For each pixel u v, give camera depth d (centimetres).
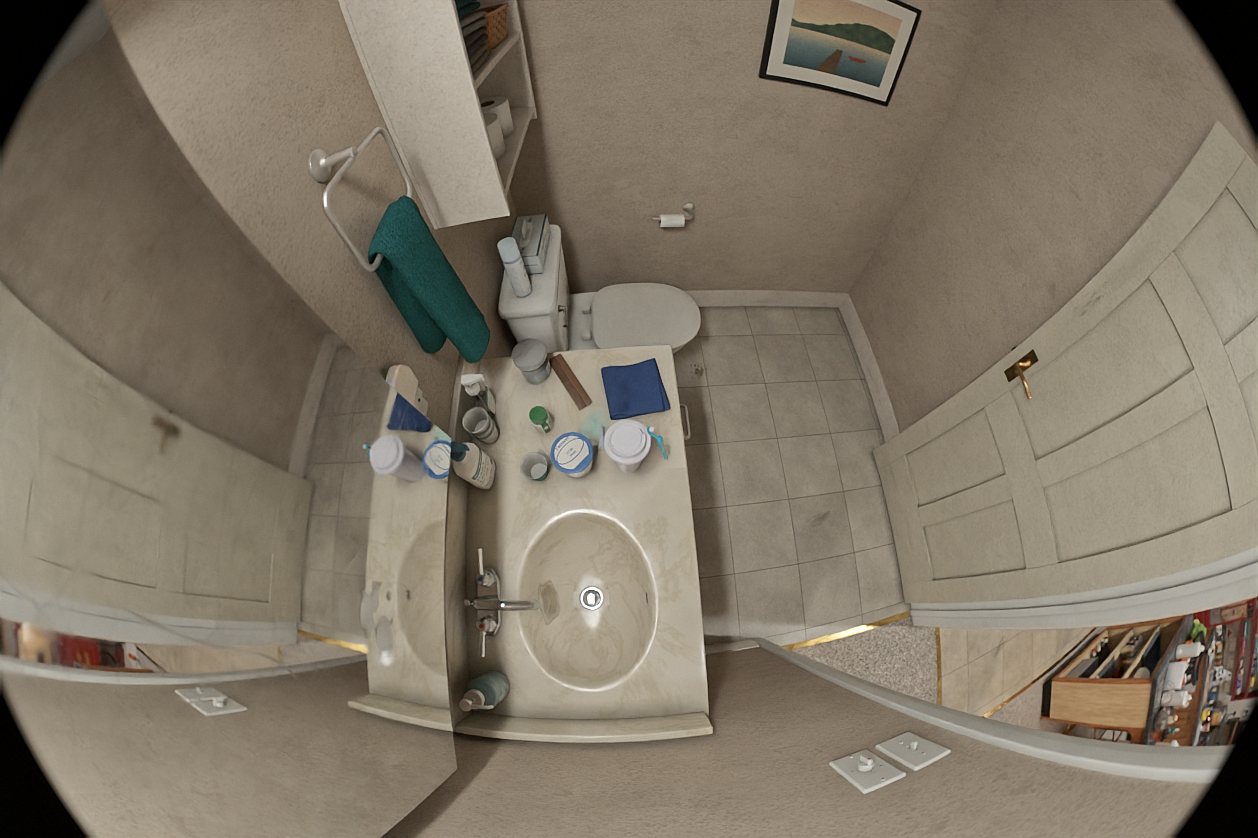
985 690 116.3
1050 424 70.6
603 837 28.0
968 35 52.4
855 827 21.4
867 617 142.5
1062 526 64.0
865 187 131.3
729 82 94.9
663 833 28.4
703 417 183.6
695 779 41.6
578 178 131.6
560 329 131.2
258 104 19.8
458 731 55.6
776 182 134.5
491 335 115.3
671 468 88.0
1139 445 37.7
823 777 34.4
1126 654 67.8
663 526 82.7
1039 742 16.9
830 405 185.4
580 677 72.1
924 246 128.9
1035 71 39.0
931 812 18.1
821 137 111.8
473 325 71.4
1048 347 68.0
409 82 41.3
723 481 170.9
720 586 152.4
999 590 86.6
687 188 138.9
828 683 73.4
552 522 83.3
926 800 20.5
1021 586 76.7
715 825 28.9
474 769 43.3
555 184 133.1
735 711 68.7
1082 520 56.4
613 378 94.4
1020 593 76.5
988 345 102.9
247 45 13.4
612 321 152.9
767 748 48.1
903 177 122.3
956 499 114.5
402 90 42.3
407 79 40.6
